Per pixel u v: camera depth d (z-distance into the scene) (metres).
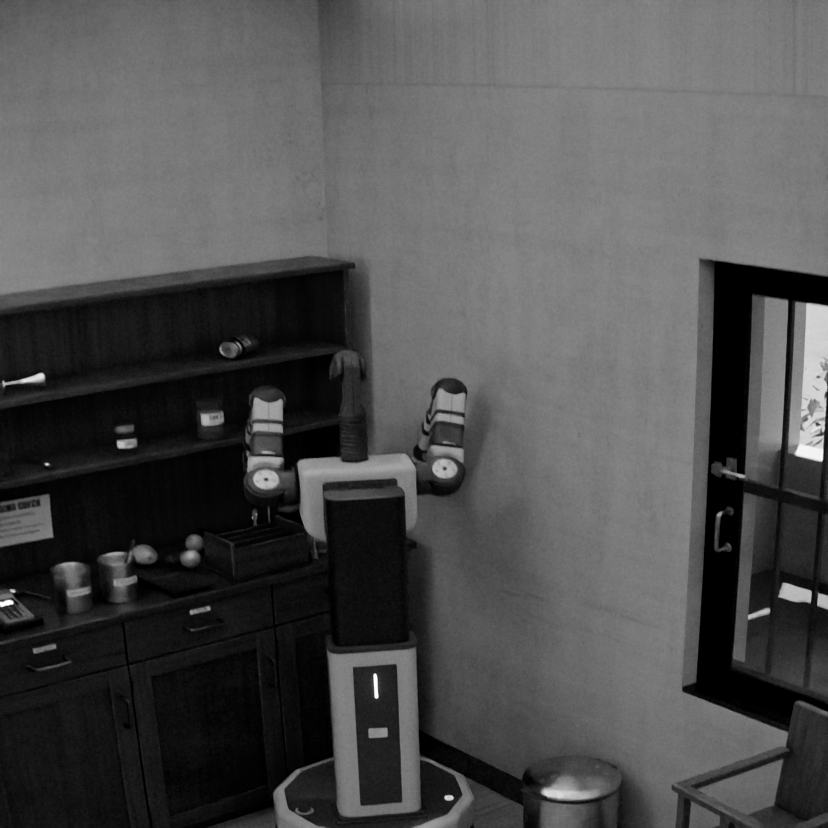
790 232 3.197
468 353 4.123
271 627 4.183
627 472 3.758
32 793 3.847
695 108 3.311
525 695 4.280
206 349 4.312
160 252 4.181
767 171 3.203
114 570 3.899
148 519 4.338
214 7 4.073
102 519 4.246
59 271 4.012
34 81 3.821
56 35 3.821
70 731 3.874
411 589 4.588
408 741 3.850
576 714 4.125
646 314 3.583
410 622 4.633
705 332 3.490
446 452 3.861
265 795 4.318
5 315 3.914
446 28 3.876
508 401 4.042
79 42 3.865
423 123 4.039
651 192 3.476
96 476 4.201
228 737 4.193
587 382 3.793
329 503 3.625
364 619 3.731
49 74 3.840
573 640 4.063
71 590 3.832
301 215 4.427
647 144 3.448
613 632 3.932
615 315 3.663
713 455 3.592
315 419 4.429
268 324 4.416
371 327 4.433
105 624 3.837
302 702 4.322
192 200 4.198
